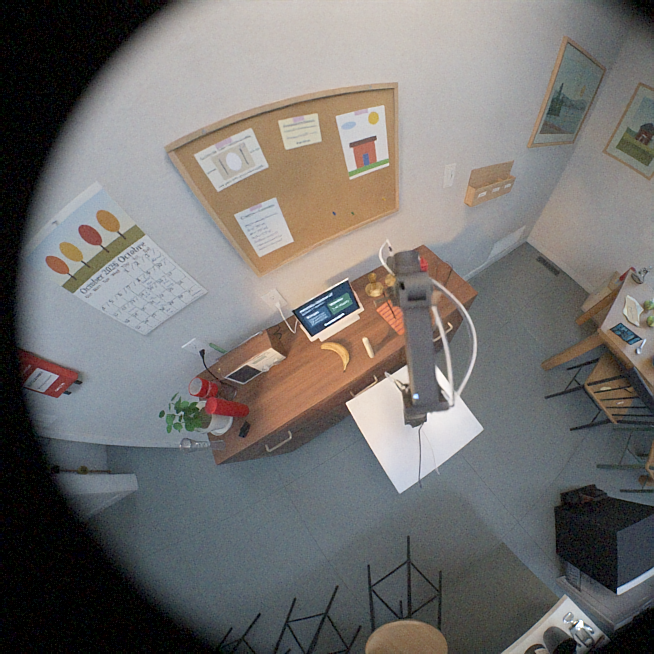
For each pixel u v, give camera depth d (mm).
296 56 288
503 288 2032
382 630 390
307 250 715
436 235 1185
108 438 520
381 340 862
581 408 1406
